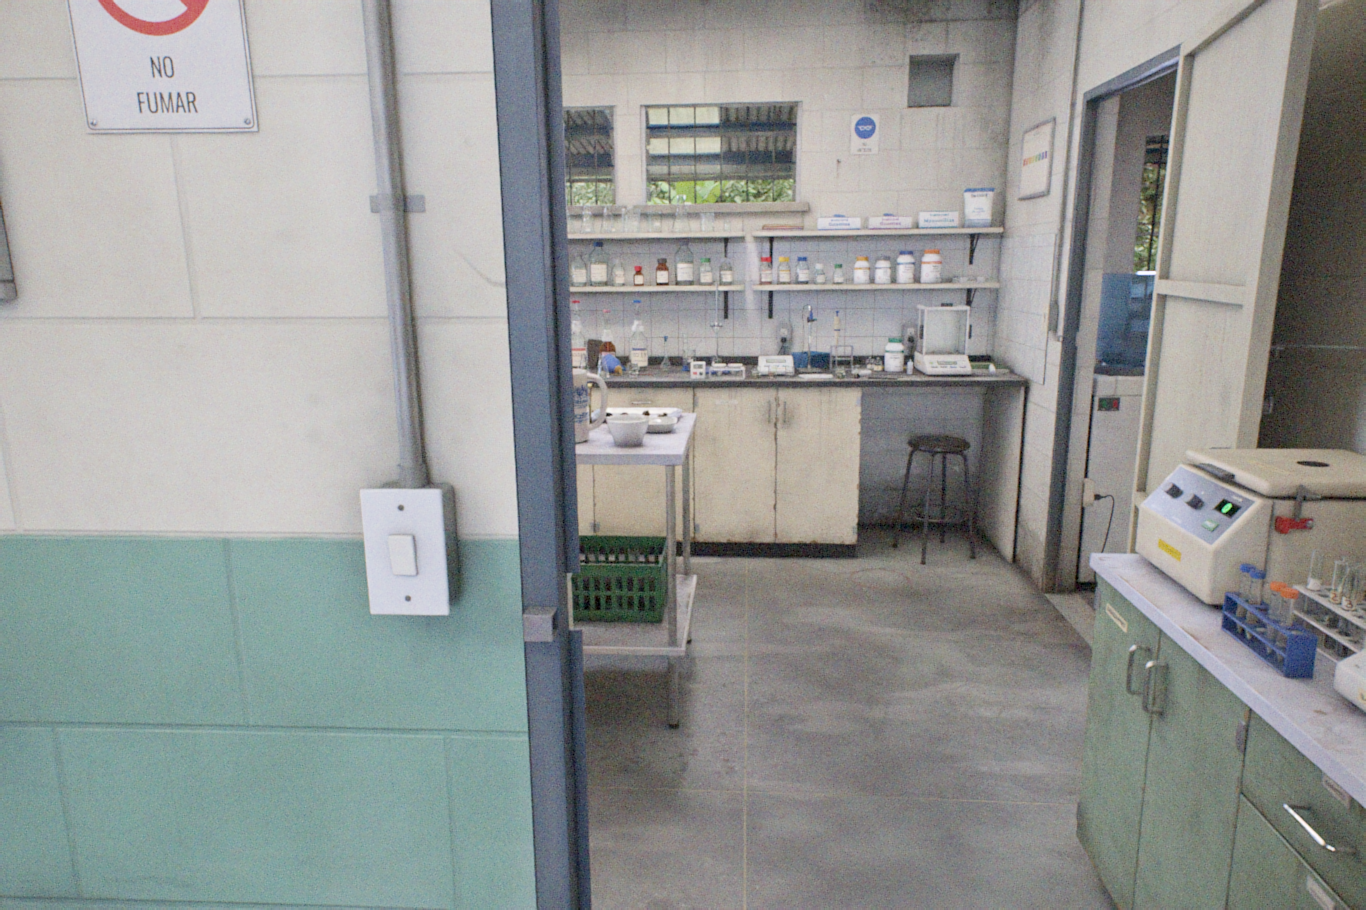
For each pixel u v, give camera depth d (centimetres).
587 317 491.7
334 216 78.1
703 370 432.6
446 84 75.1
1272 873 137.3
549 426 80.9
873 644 346.7
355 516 83.9
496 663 86.1
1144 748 180.0
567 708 89.0
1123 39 319.7
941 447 428.6
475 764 88.6
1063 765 263.6
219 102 76.6
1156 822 175.0
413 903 92.5
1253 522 164.0
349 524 84.2
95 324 81.8
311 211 78.2
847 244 473.4
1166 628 166.3
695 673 323.7
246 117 76.7
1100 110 357.9
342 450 82.6
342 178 77.4
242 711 89.2
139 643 88.4
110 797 92.4
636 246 481.6
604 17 459.0
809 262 476.7
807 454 432.6
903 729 284.0
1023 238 429.0
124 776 91.8
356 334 80.2
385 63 73.0
